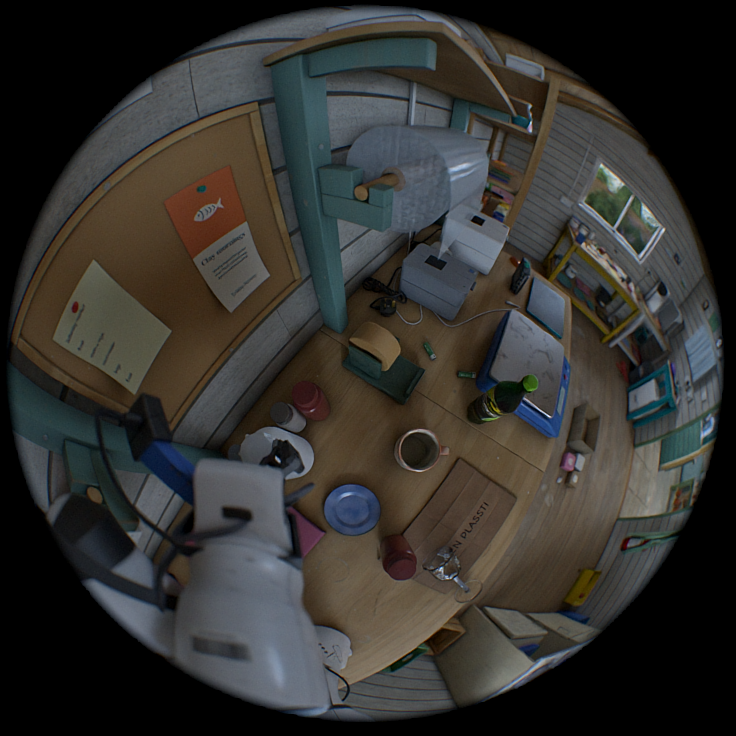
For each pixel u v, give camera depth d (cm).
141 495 23.8
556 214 150.8
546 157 103.3
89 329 10.1
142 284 15.1
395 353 44.8
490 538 35.6
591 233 126.1
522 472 42.4
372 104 21.6
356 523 39.2
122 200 7.2
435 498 41.2
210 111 7.8
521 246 219.6
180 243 17.0
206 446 40.7
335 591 31.4
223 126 10.4
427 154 47.5
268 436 31.3
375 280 64.0
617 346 163.6
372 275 68.6
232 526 9.9
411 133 34.2
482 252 63.4
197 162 11.8
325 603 29.6
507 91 33.2
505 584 79.6
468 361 55.5
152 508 27.3
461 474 43.2
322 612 28.1
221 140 11.8
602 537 72.5
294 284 39.3
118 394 16.5
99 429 6.1
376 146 32.0
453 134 44.6
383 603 29.8
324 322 58.8
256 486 11.8
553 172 112.4
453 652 38.9
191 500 11.7
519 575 80.9
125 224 9.3
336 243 35.4
